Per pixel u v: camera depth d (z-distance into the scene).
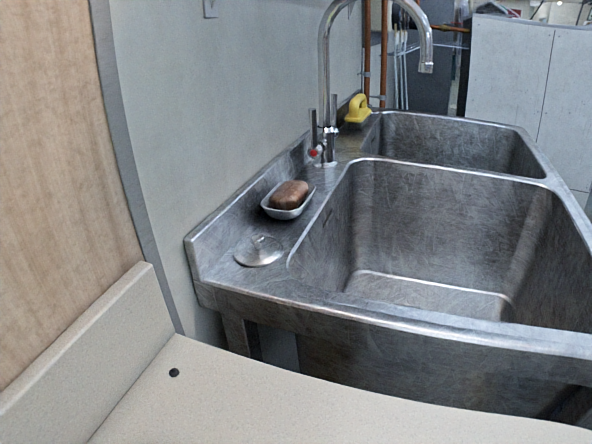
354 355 0.463
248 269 0.453
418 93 2.607
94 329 0.268
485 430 0.260
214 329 0.519
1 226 0.198
